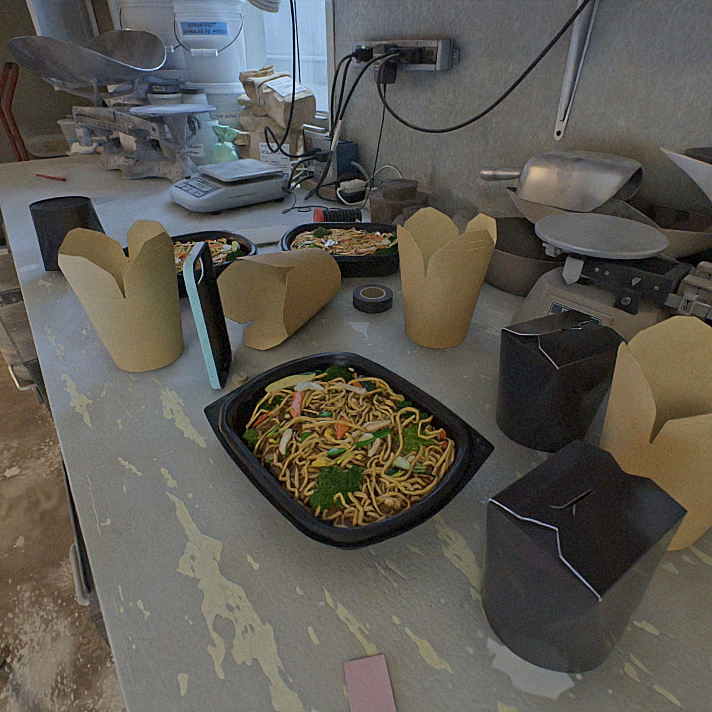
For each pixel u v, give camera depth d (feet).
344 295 2.414
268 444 1.341
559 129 2.502
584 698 0.916
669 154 1.735
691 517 1.088
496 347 1.996
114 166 4.836
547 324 1.422
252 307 2.133
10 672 3.598
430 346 1.983
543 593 0.830
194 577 1.124
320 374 1.594
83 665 3.640
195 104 4.419
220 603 1.072
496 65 2.686
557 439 1.431
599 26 2.193
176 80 4.712
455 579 1.121
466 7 2.719
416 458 1.268
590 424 1.463
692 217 2.079
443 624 1.034
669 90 2.054
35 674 3.585
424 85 3.166
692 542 1.179
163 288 1.716
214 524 1.250
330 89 4.002
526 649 0.943
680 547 1.177
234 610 1.058
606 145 2.343
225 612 1.054
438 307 1.845
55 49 3.935
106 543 1.201
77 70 4.140
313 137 4.000
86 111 4.431
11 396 6.451
